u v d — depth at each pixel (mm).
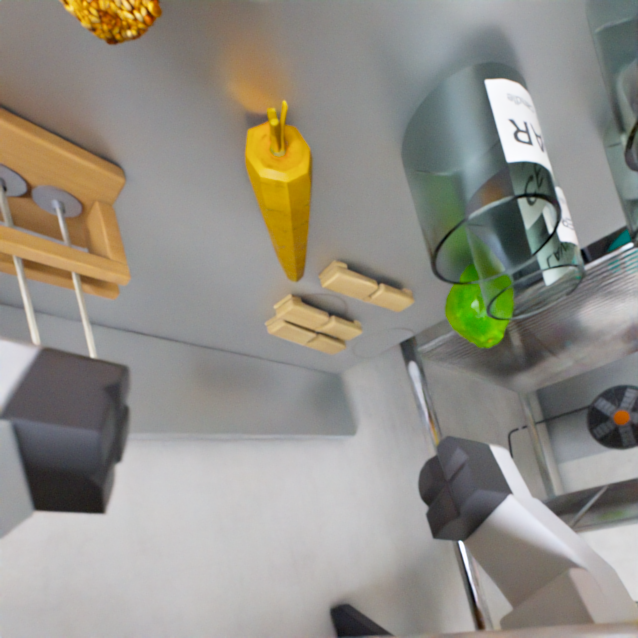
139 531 319
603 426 958
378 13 168
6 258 183
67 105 172
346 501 532
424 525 680
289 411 463
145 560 317
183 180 216
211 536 367
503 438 1163
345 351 489
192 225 245
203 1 152
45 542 271
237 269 294
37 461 51
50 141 178
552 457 1644
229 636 357
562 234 264
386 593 552
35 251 180
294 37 168
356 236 292
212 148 203
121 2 133
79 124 180
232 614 364
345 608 452
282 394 460
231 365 411
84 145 188
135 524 318
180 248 261
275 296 339
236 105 187
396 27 174
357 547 527
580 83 221
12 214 204
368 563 537
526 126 192
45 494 56
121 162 199
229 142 202
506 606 877
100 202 207
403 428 704
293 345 438
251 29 162
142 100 176
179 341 370
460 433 909
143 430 323
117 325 323
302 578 440
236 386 410
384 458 632
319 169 229
